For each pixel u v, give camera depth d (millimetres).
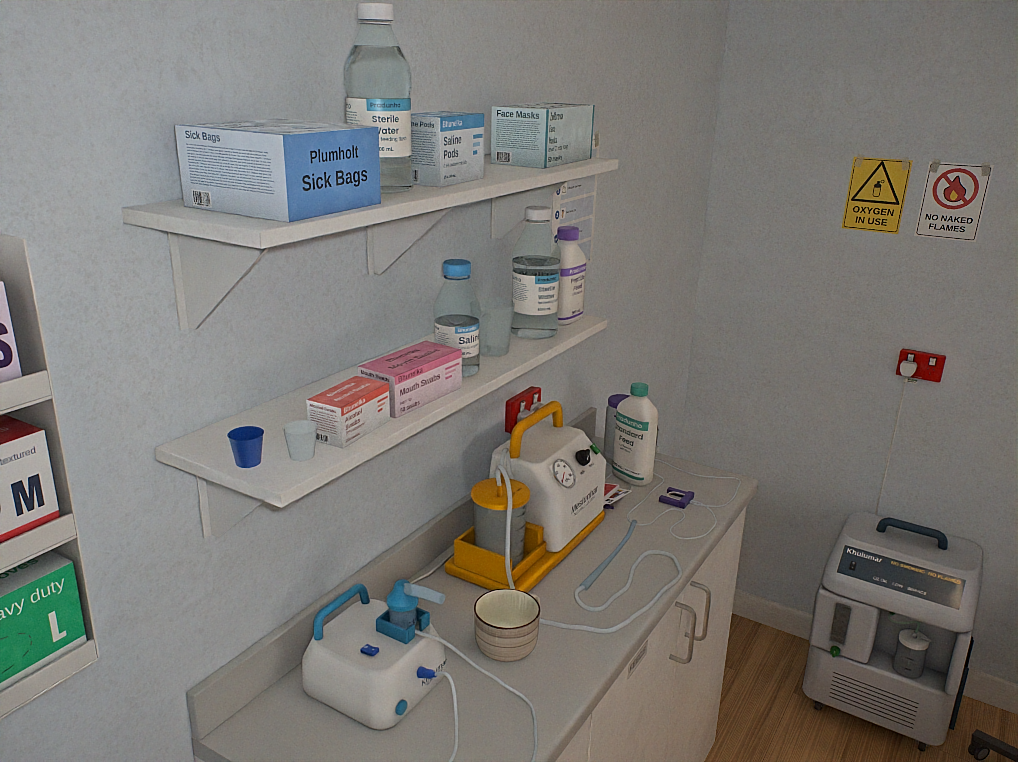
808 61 2412
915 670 2411
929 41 2249
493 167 1405
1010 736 2537
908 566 2347
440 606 1549
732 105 2554
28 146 881
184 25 1002
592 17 1815
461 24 1441
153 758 1200
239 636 1293
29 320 844
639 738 1693
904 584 2327
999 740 2396
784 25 2418
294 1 1131
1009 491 2464
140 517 1093
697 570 1732
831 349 2608
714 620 2042
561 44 1730
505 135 1419
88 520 1030
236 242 892
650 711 1722
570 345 1544
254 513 1264
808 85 2429
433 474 1658
